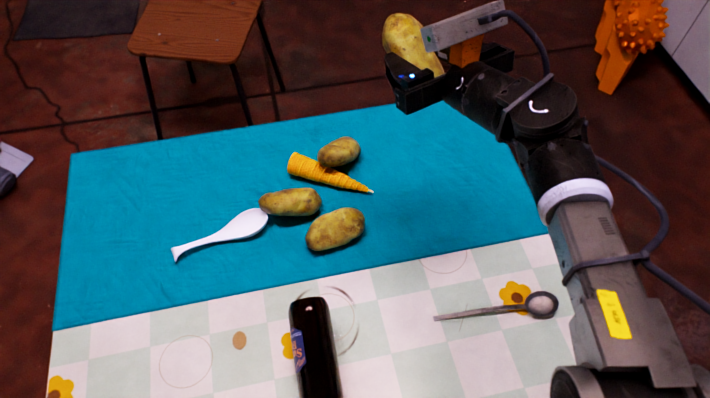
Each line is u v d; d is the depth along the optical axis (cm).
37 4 242.1
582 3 246.1
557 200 42.8
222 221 91.0
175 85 215.0
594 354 35.5
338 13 241.4
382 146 100.6
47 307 161.6
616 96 212.8
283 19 238.8
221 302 82.8
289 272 85.7
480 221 91.3
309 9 242.9
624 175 50.1
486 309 81.2
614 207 183.0
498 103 51.0
